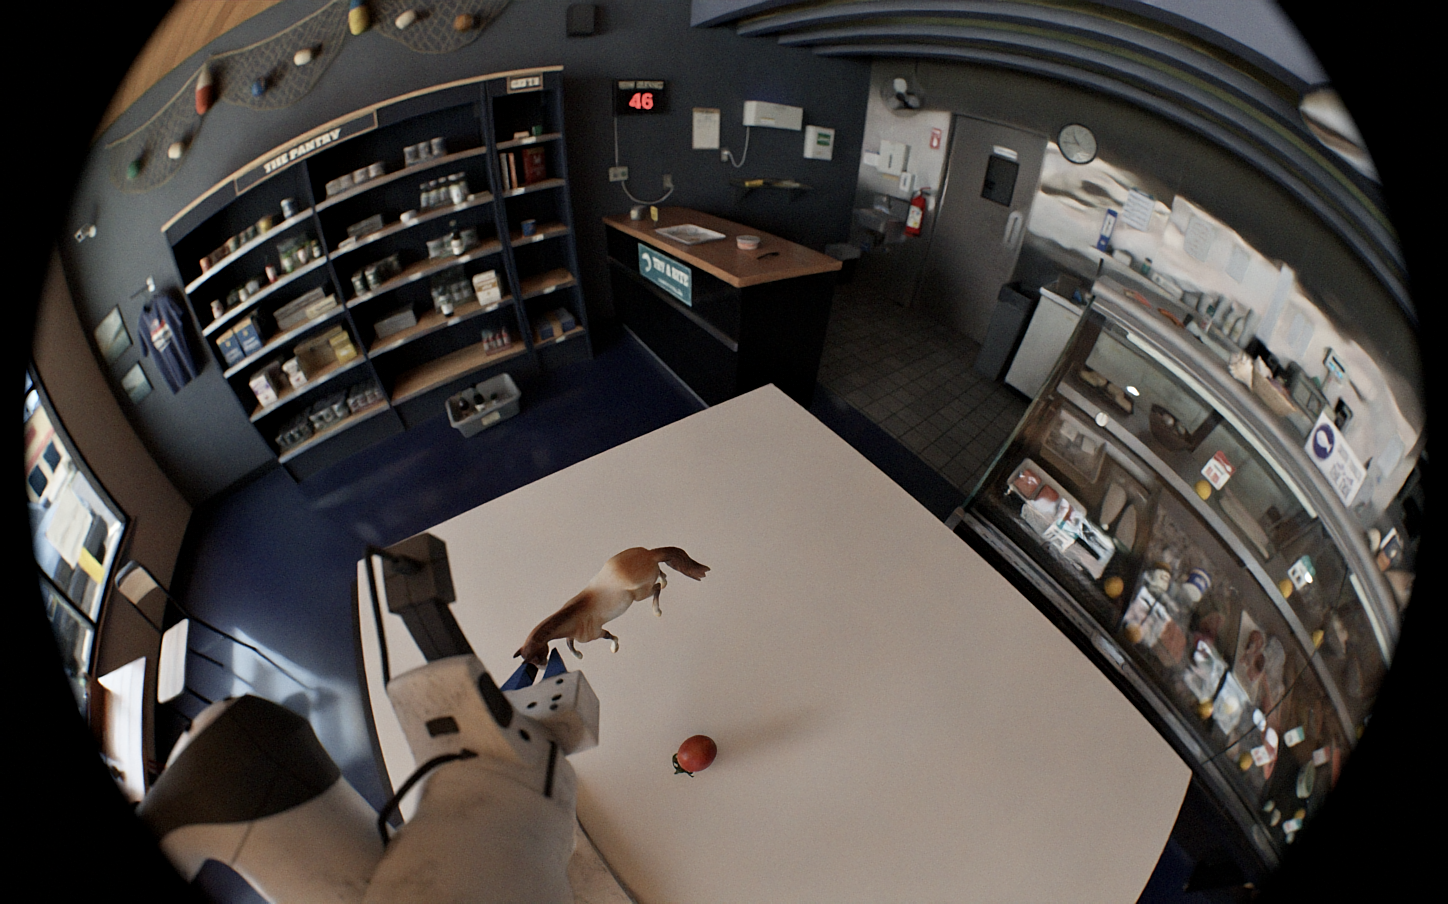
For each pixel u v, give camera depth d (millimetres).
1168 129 887
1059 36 732
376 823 72
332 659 942
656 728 519
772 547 795
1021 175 2118
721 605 696
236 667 654
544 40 1361
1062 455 1089
